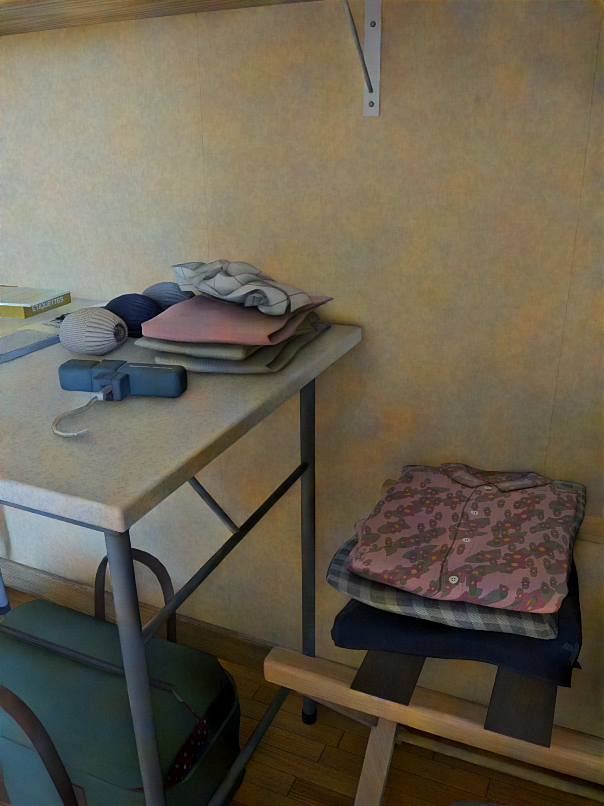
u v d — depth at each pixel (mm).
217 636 1315
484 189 846
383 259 932
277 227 979
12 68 1068
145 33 956
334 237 949
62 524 1409
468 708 592
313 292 992
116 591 601
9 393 718
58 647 1022
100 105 1027
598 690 1028
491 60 791
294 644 1256
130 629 617
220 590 1285
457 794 1048
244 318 819
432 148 854
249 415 665
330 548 1143
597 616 986
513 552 656
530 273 859
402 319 951
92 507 502
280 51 888
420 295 928
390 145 874
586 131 777
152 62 967
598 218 804
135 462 562
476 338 917
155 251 1079
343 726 1180
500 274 875
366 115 869
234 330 764
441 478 816
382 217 912
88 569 1426
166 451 582
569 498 758
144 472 546
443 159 853
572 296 847
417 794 1050
